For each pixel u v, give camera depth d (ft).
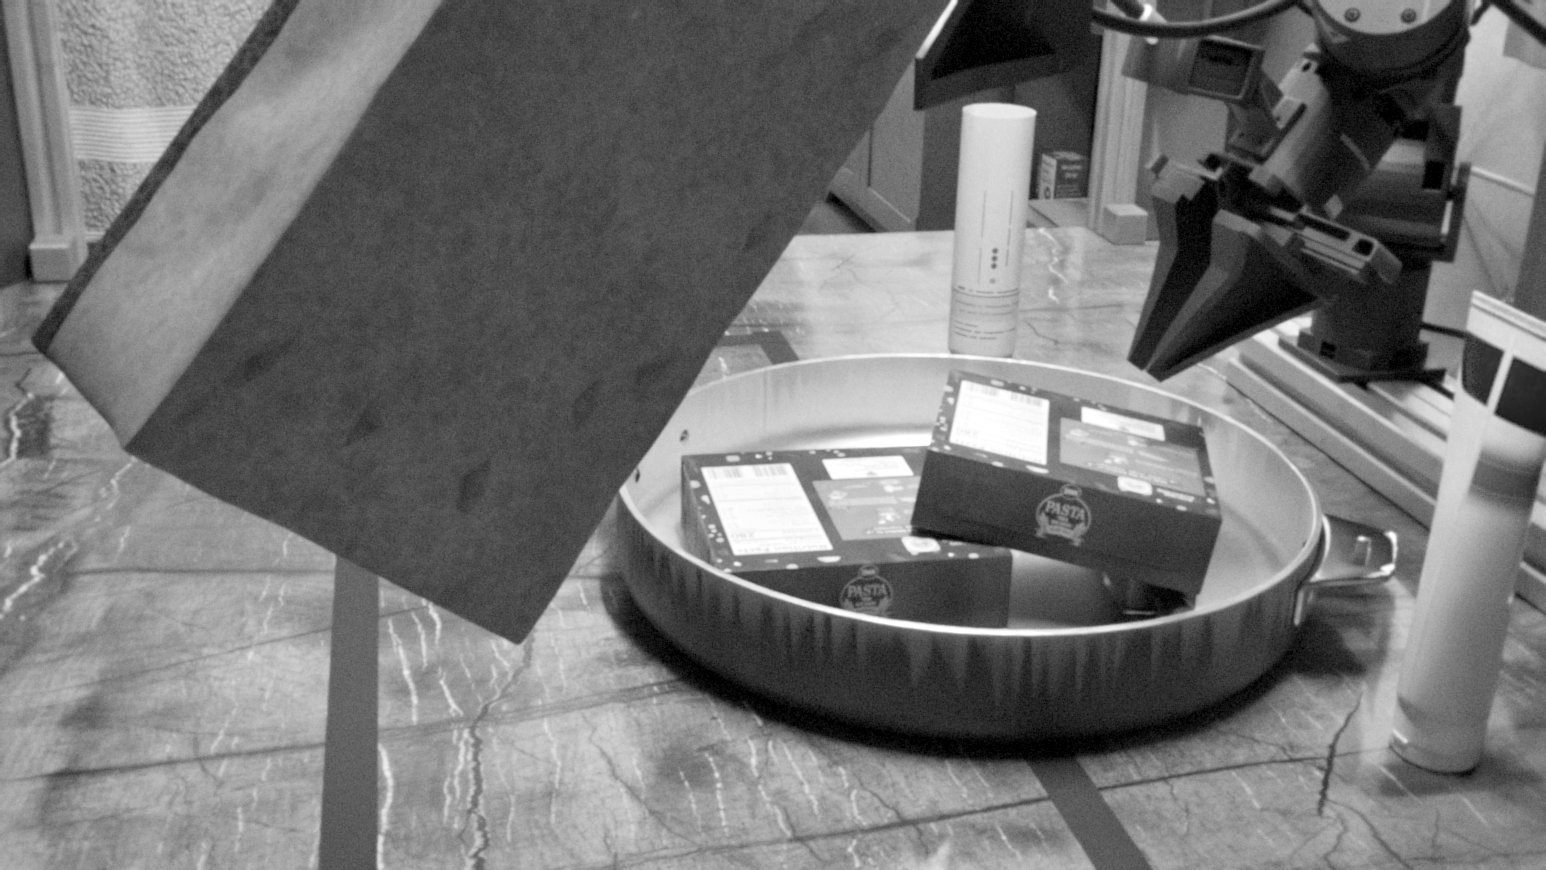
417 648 2.328
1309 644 2.419
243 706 2.173
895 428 3.048
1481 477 1.992
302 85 0.795
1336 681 2.321
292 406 0.761
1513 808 2.044
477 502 0.846
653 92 0.828
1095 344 3.674
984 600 2.384
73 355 0.782
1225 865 1.918
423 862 1.877
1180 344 2.471
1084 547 2.364
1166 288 2.534
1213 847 1.950
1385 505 2.897
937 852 1.925
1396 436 2.876
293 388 0.758
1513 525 1.966
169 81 4.493
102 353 0.766
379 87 0.731
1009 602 2.492
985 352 3.128
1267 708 2.248
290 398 0.759
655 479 2.731
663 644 2.360
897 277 4.115
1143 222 4.454
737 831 1.951
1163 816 2.005
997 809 2.008
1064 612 2.467
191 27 4.445
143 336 0.752
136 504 2.743
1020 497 2.358
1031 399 2.675
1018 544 2.381
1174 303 2.546
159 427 0.724
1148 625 2.072
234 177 0.782
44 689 2.197
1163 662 2.103
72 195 3.899
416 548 0.835
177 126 4.537
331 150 0.731
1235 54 2.313
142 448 0.724
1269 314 2.467
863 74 0.908
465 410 0.825
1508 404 1.957
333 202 0.732
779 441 2.972
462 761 2.069
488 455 0.839
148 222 0.799
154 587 2.473
